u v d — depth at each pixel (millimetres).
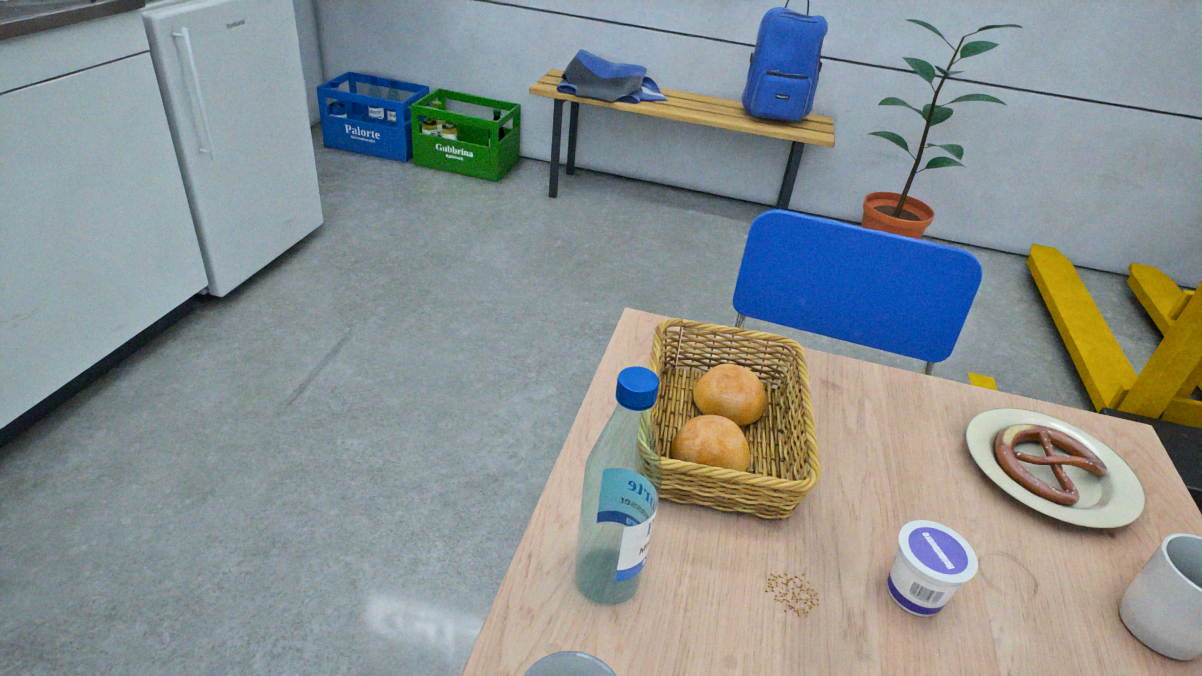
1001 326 2630
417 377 2068
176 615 1418
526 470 1819
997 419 955
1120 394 2027
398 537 1617
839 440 915
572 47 3118
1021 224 3057
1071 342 2446
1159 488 904
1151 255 2999
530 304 2433
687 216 3112
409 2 3188
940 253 1269
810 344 2409
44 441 1740
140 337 2039
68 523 1562
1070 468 909
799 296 1371
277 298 2312
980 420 948
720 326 963
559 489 800
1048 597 750
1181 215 2891
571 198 3140
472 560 1587
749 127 2767
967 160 2973
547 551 732
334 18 3312
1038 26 2667
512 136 3249
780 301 1385
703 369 990
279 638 1400
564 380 2124
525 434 1924
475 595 1518
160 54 1807
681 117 2805
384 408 1950
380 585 1515
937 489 862
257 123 2188
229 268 2211
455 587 1529
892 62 2847
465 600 1506
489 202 3026
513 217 2938
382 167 3198
